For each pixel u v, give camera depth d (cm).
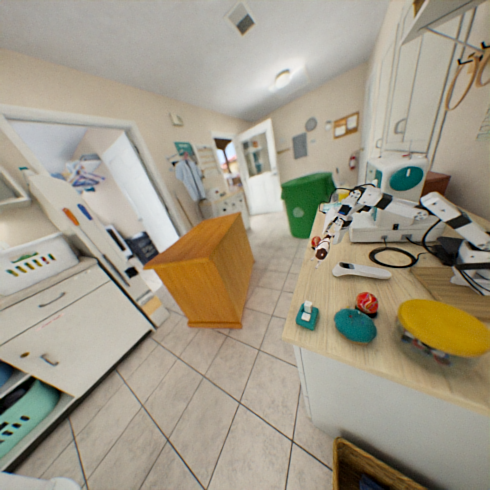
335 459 47.5
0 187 105.1
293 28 162.4
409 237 52.5
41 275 90.0
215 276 99.9
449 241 42.8
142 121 182.4
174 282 111.9
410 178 43.6
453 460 32.8
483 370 24.0
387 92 165.1
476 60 56.8
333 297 43.1
